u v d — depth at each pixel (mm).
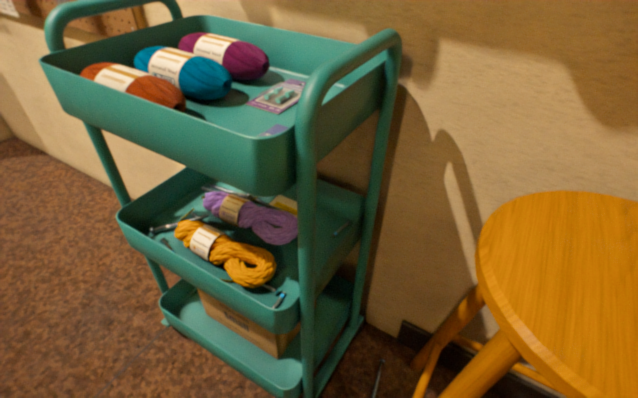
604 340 302
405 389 892
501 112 521
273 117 511
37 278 1120
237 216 715
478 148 570
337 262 645
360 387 894
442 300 814
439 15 492
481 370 386
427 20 503
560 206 434
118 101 411
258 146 333
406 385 900
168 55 530
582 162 503
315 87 323
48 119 1422
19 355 935
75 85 444
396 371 926
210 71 505
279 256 687
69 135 1402
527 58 467
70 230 1282
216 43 583
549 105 484
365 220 675
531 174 549
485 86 513
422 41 523
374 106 520
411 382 906
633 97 434
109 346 958
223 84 560
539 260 368
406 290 860
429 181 653
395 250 802
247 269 613
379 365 927
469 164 593
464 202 639
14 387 875
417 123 600
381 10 528
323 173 783
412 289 846
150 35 599
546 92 477
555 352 293
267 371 802
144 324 1009
